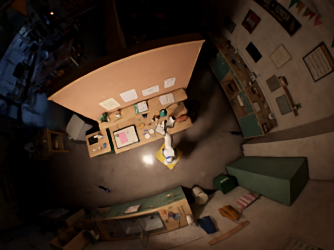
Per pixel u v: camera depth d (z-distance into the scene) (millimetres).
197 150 2840
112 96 1300
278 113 1988
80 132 2002
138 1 2072
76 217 1831
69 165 2561
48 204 2088
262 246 516
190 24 3943
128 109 1720
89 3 3974
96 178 2554
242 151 2867
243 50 2326
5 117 1633
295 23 691
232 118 3067
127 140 2062
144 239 1457
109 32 905
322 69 603
